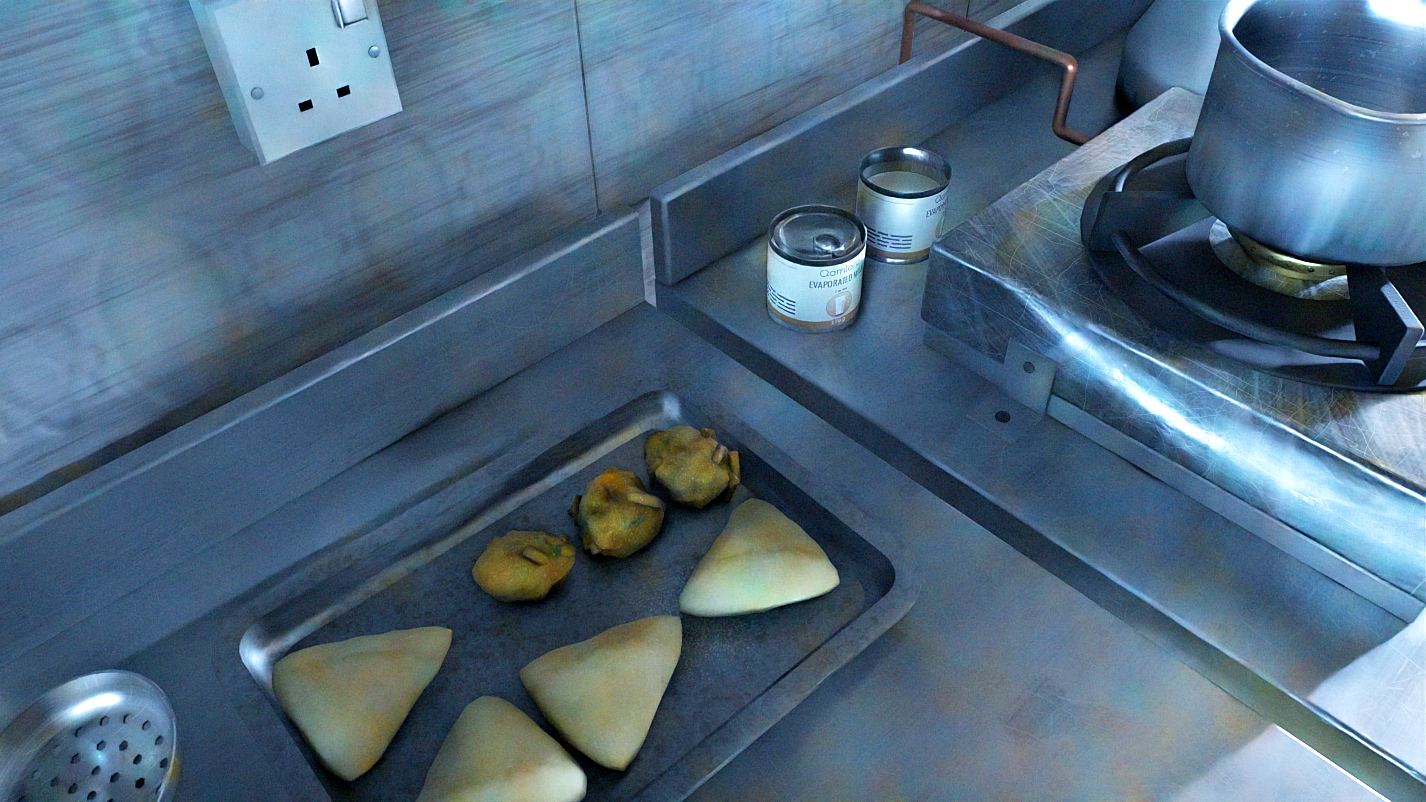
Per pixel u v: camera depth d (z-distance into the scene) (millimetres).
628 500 573
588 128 739
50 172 513
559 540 564
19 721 492
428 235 689
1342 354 553
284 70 537
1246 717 507
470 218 706
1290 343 559
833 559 579
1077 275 631
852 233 707
